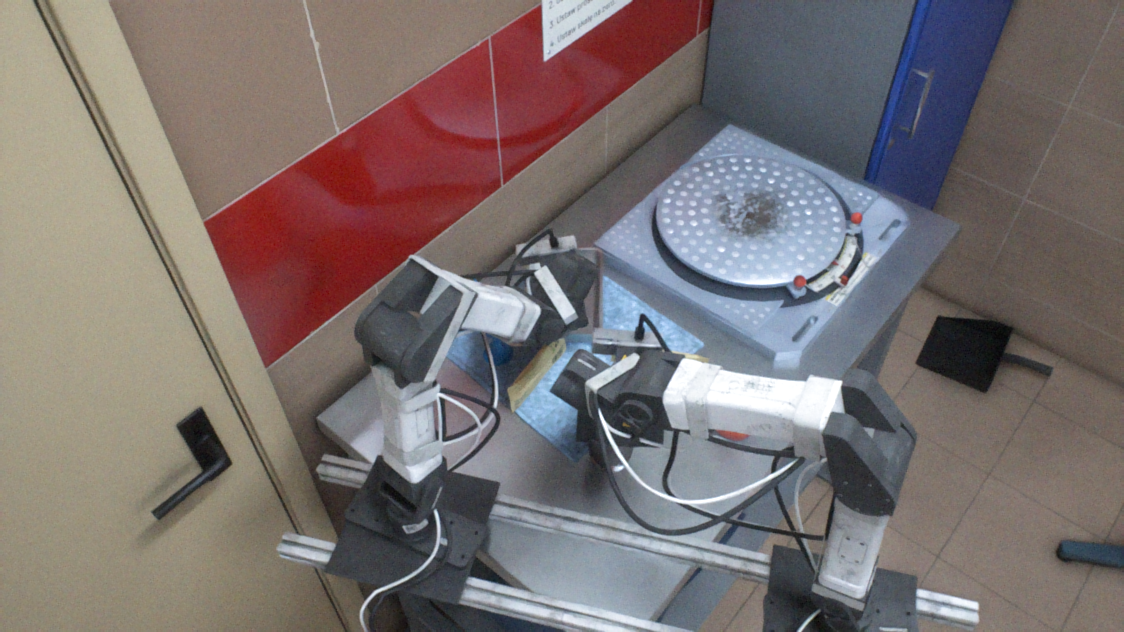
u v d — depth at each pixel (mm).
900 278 1687
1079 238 2436
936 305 2836
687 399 986
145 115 992
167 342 1196
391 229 1440
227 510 1466
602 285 1631
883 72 1735
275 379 1398
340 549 1313
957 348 2723
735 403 963
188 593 1492
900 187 2154
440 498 1364
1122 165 2245
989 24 2053
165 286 1148
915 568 2282
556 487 1415
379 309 1062
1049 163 2364
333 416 1505
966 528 2350
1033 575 2266
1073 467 2462
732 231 1699
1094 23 2092
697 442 1465
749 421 969
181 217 1095
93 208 1016
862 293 1665
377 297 1068
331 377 1506
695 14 1868
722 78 1999
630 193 1844
